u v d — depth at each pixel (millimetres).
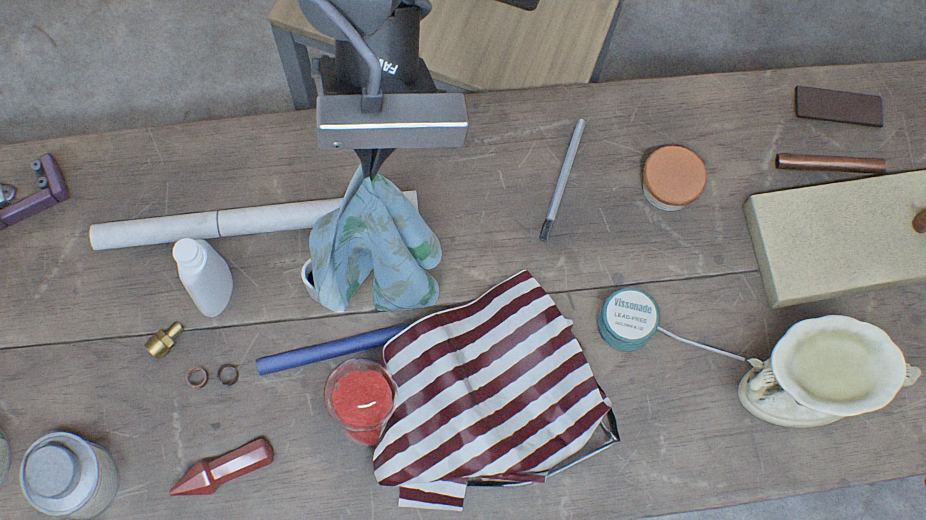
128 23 2032
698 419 932
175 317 949
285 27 1114
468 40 1104
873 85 1054
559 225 991
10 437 906
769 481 914
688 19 2069
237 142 1010
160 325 946
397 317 956
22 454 901
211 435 914
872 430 932
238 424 918
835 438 929
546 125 1026
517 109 1031
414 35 642
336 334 949
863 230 964
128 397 923
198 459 906
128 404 921
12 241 969
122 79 1989
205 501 894
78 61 2000
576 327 958
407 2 612
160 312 951
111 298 954
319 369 937
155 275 962
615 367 946
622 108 1035
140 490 895
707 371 947
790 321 965
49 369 929
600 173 1010
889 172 1021
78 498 832
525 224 990
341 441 916
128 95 1977
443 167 1007
